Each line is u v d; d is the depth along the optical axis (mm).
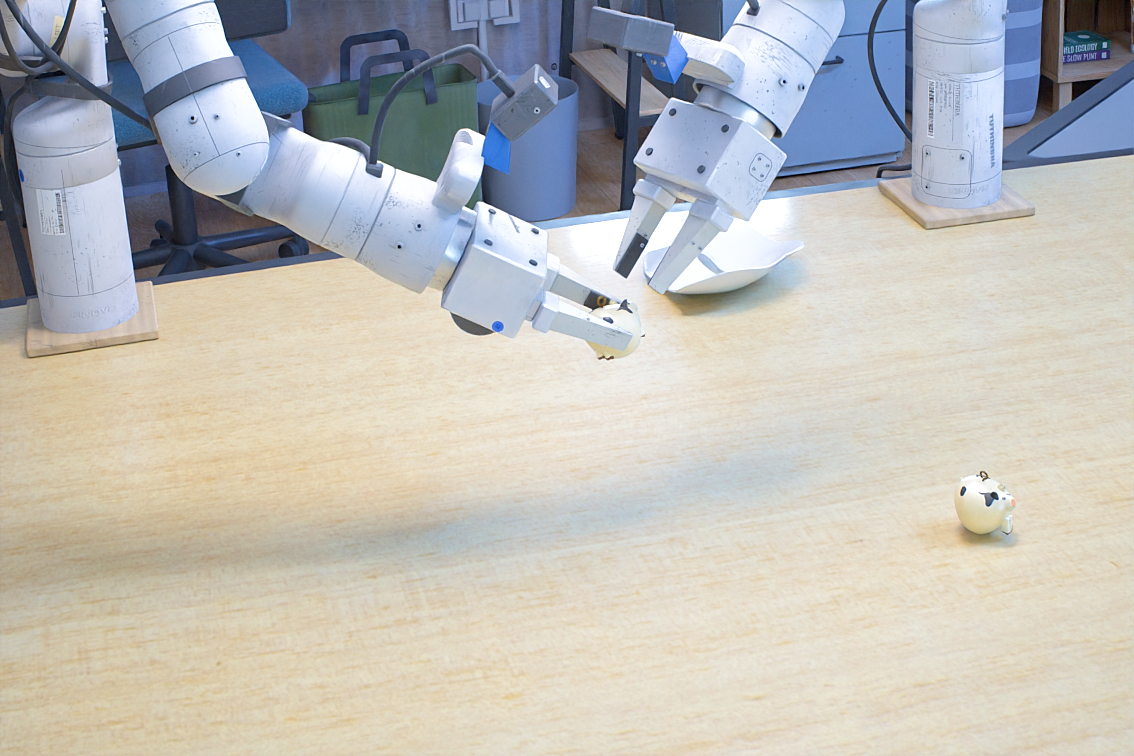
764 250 1848
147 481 1509
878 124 4391
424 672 1253
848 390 1593
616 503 1443
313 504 1464
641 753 1162
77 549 1417
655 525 1410
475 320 1340
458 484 1482
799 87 1374
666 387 1615
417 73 1297
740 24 1383
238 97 1287
